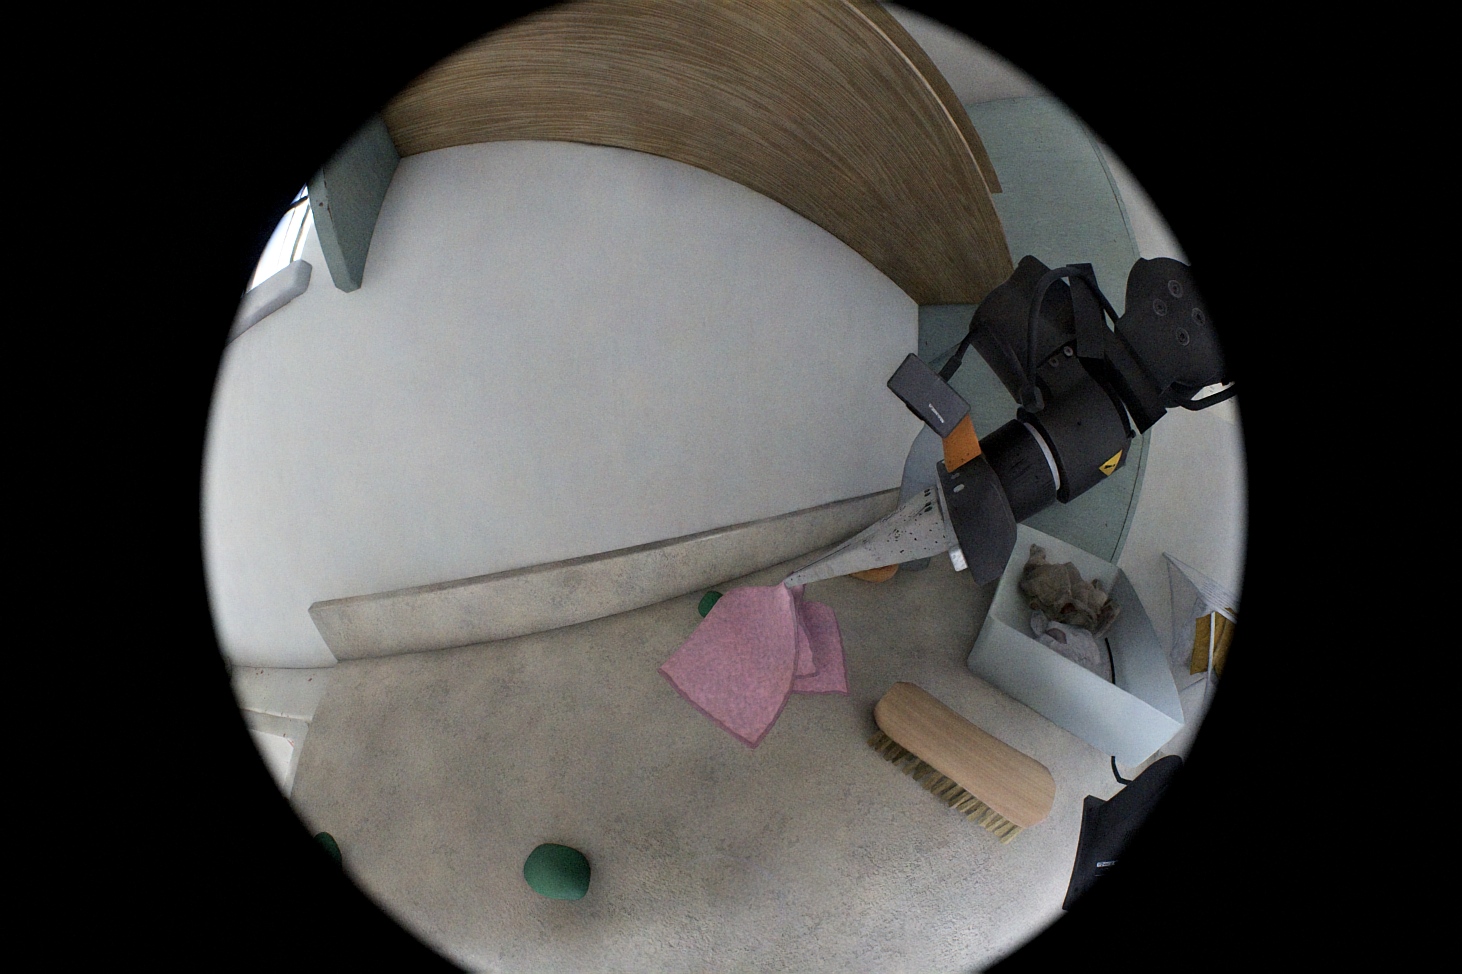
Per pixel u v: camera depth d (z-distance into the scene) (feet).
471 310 0.472
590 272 0.611
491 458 0.641
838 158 0.464
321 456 0.280
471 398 0.559
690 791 0.416
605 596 0.898
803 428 1.236
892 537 0.476
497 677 0.589
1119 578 0.600
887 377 1.502
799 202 0.760
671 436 0.927
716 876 0.244
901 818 0.304
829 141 0.395
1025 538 1.249
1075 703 0.286
